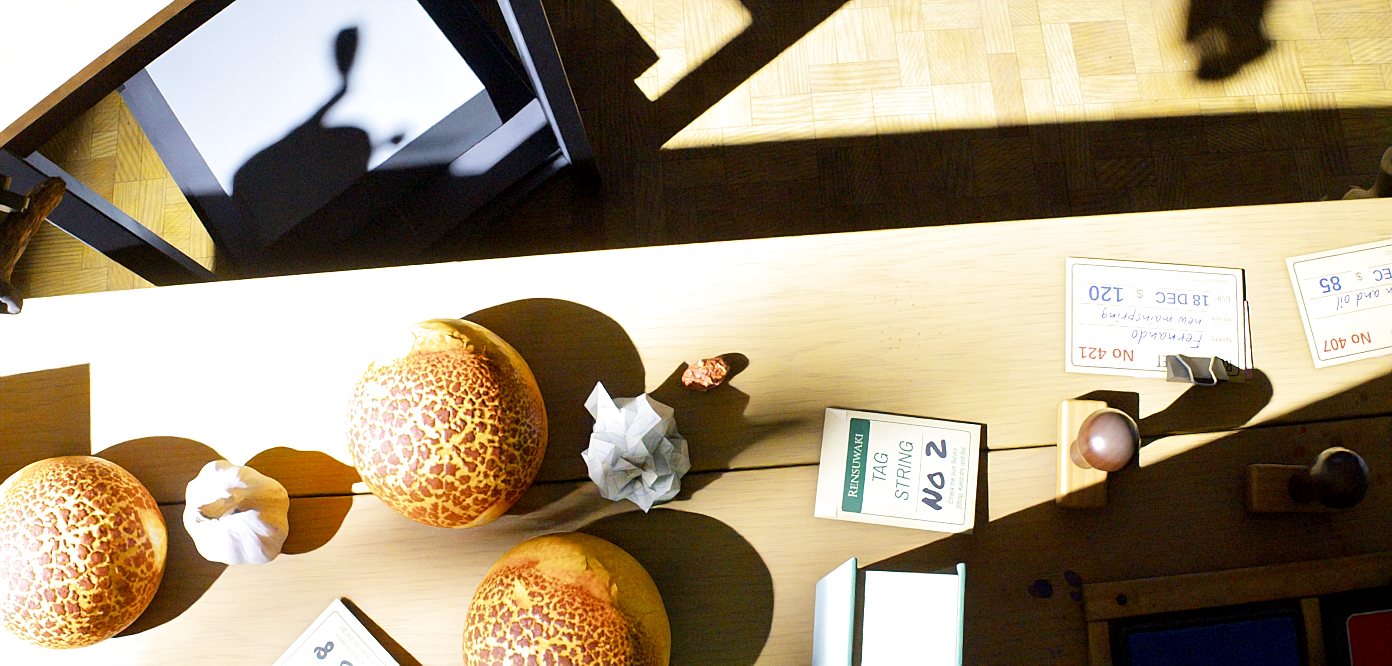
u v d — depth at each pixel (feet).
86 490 2.042
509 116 4.505
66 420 2.265
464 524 2.084
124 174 5.056
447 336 2.081
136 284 4.934
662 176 4.946
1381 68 4.942
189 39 4.277
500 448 2.030
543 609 1.929
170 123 4.563
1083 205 4.847
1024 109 4.954
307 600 2.167
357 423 2.056
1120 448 1.925
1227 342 2.201
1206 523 2.133
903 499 2.136
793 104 4.997
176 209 5.006
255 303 2.304
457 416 2.007
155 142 4.605
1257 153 4.871
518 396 2.069
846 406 2.212
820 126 4.970
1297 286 2.221
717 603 2.139
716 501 2.181
